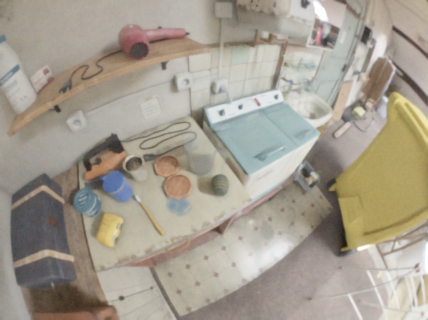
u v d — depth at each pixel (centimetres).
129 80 57.7
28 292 26.8
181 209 57.7
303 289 96.4
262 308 91.2
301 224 132.5
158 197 60.3
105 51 43.7
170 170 66.2
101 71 31.5
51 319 17.5
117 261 45.2
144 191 61.5
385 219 65.5
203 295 100.5
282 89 107.8
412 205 41.8
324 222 131.5
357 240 89.6
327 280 96.8
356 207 100.6
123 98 61.1
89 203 49.6
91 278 41.2
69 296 34.2
